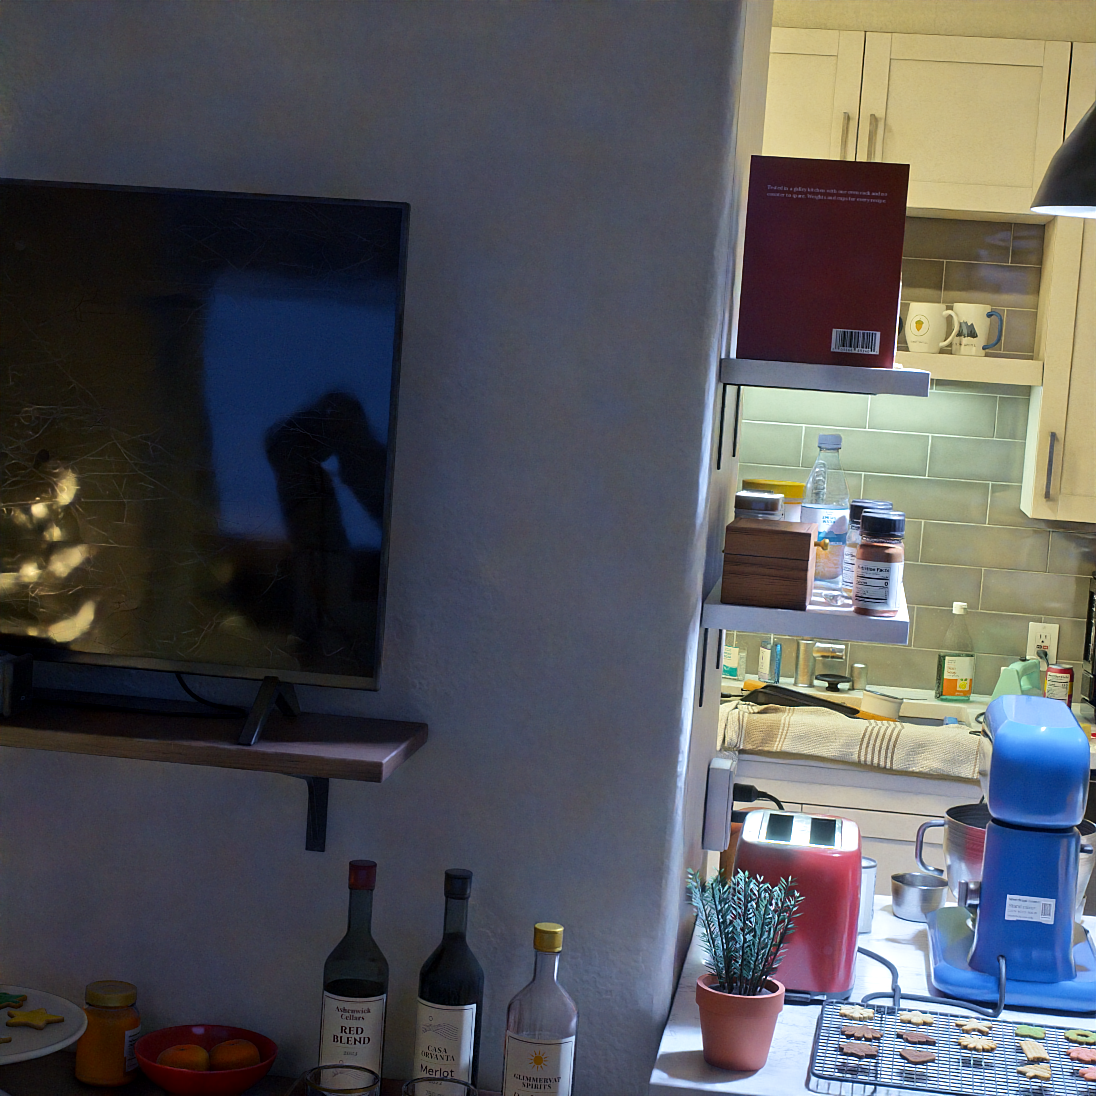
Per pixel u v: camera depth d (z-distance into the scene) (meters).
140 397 2.546
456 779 2.677
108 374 2.549
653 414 2.606
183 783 2.726
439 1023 2.528
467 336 2.629
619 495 2.620
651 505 2.615
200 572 2.554
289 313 2.513
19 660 2.518
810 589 2.788
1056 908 2.808
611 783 2.651
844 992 2.790
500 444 2.634
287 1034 2.735
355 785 2.696
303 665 2.546
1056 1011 2.823
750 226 2.685
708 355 2.593
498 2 2.590
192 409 2.539
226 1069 2.592
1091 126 2.706
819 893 2.771
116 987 2.664
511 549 2.643
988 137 4.986
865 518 2.703
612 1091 2.683
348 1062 2.536
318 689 2.692
